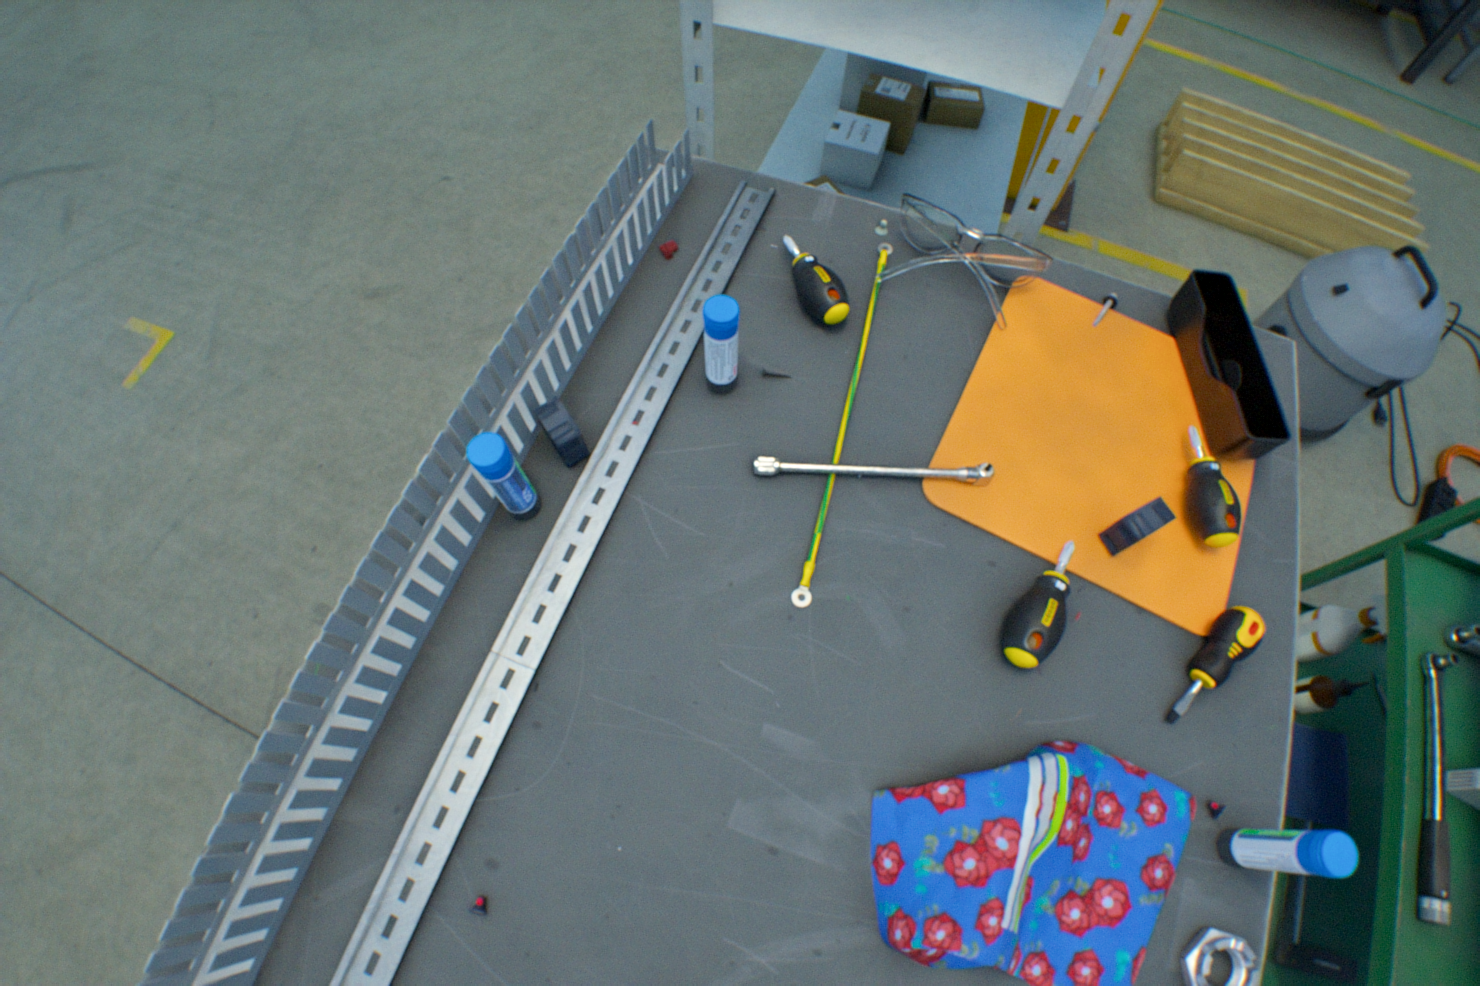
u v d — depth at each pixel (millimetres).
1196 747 423
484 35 2193
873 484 507
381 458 1486
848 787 418
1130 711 434
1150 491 500
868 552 484
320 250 1762
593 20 2217
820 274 545
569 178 1861
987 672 447
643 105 2000
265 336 1639
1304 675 1124
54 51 2351
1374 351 1170
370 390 1563
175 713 1243
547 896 391
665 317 573
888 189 1072
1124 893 381
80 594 1346
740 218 621
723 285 578
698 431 526
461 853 401
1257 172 1713
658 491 505
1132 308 580
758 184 642
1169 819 395
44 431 1529
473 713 436
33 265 1789
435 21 2246
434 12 2274
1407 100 2162
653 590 473
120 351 1631
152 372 1599
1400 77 2231
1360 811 1018
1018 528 488
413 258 1740
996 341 559
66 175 1970
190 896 342
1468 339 1643
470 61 2125
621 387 543
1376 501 1433
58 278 1759
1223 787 411
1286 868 338
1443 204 1903
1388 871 708
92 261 1782
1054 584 443
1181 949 371
